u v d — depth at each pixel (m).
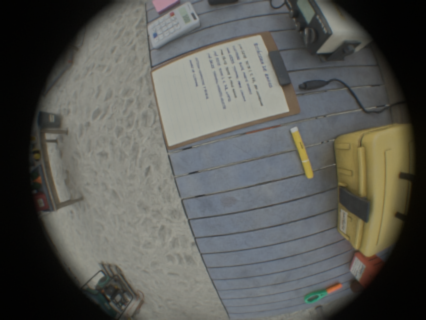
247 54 0.251
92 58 1.078
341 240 0.277
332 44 0.177
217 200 0.300
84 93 1.138
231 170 0.288
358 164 0.185
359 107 0.235
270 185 0.282
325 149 0.259
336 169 0.260
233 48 0.253
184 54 0.270
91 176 1.241
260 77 0.255
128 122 1.098
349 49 0.168
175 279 1.269
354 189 0.204
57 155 1.322
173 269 1.246
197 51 0.262
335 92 0.240
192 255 1.183
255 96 0.261
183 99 0.279
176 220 1.150
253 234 0.300
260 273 0.313
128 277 1.400
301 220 0.284
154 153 1.099
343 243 0.275
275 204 0.292
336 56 0.209
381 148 0.144
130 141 1.116
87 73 1.107
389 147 0.142
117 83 1.071
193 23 0.239
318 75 0.241
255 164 0.281
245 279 0.321
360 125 0.239
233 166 0.287
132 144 1.117
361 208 0.169
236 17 0.243
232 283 0.328
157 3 0.246
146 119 1.073
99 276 1.554
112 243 1.333
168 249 1.211
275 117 0.262
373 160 0.153
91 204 1.299
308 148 0.264
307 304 0.313
